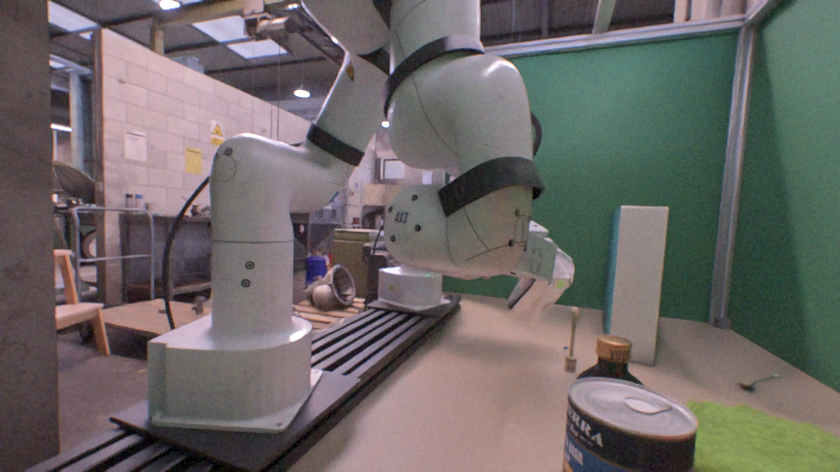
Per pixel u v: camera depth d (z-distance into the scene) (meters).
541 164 1.115
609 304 0.737
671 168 0.994
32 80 0.732
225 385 0.331
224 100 4.600
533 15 5.828
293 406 0.366
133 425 0.332
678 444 0.240
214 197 0.347
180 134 4.076
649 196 1.016
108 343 2.534
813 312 0.639
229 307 0.348
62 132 11.332
